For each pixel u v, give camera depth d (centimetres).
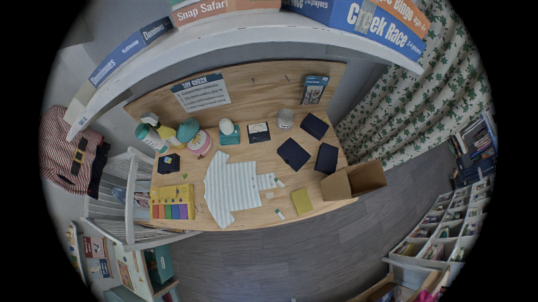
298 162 46.8
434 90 13.2
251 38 9.3
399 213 94.8
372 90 37.6
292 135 57.3
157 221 37.9
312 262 85.5
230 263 86.2
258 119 61.6
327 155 48.0
